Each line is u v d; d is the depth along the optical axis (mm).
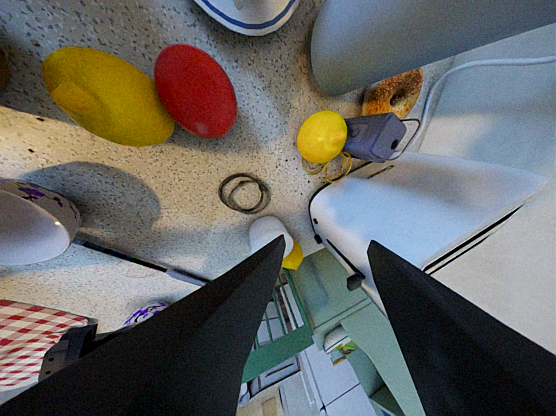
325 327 703
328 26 110
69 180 141
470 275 309
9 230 133
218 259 277
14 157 120
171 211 195
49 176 134
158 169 163
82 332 128
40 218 143
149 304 265
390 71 101
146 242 206
